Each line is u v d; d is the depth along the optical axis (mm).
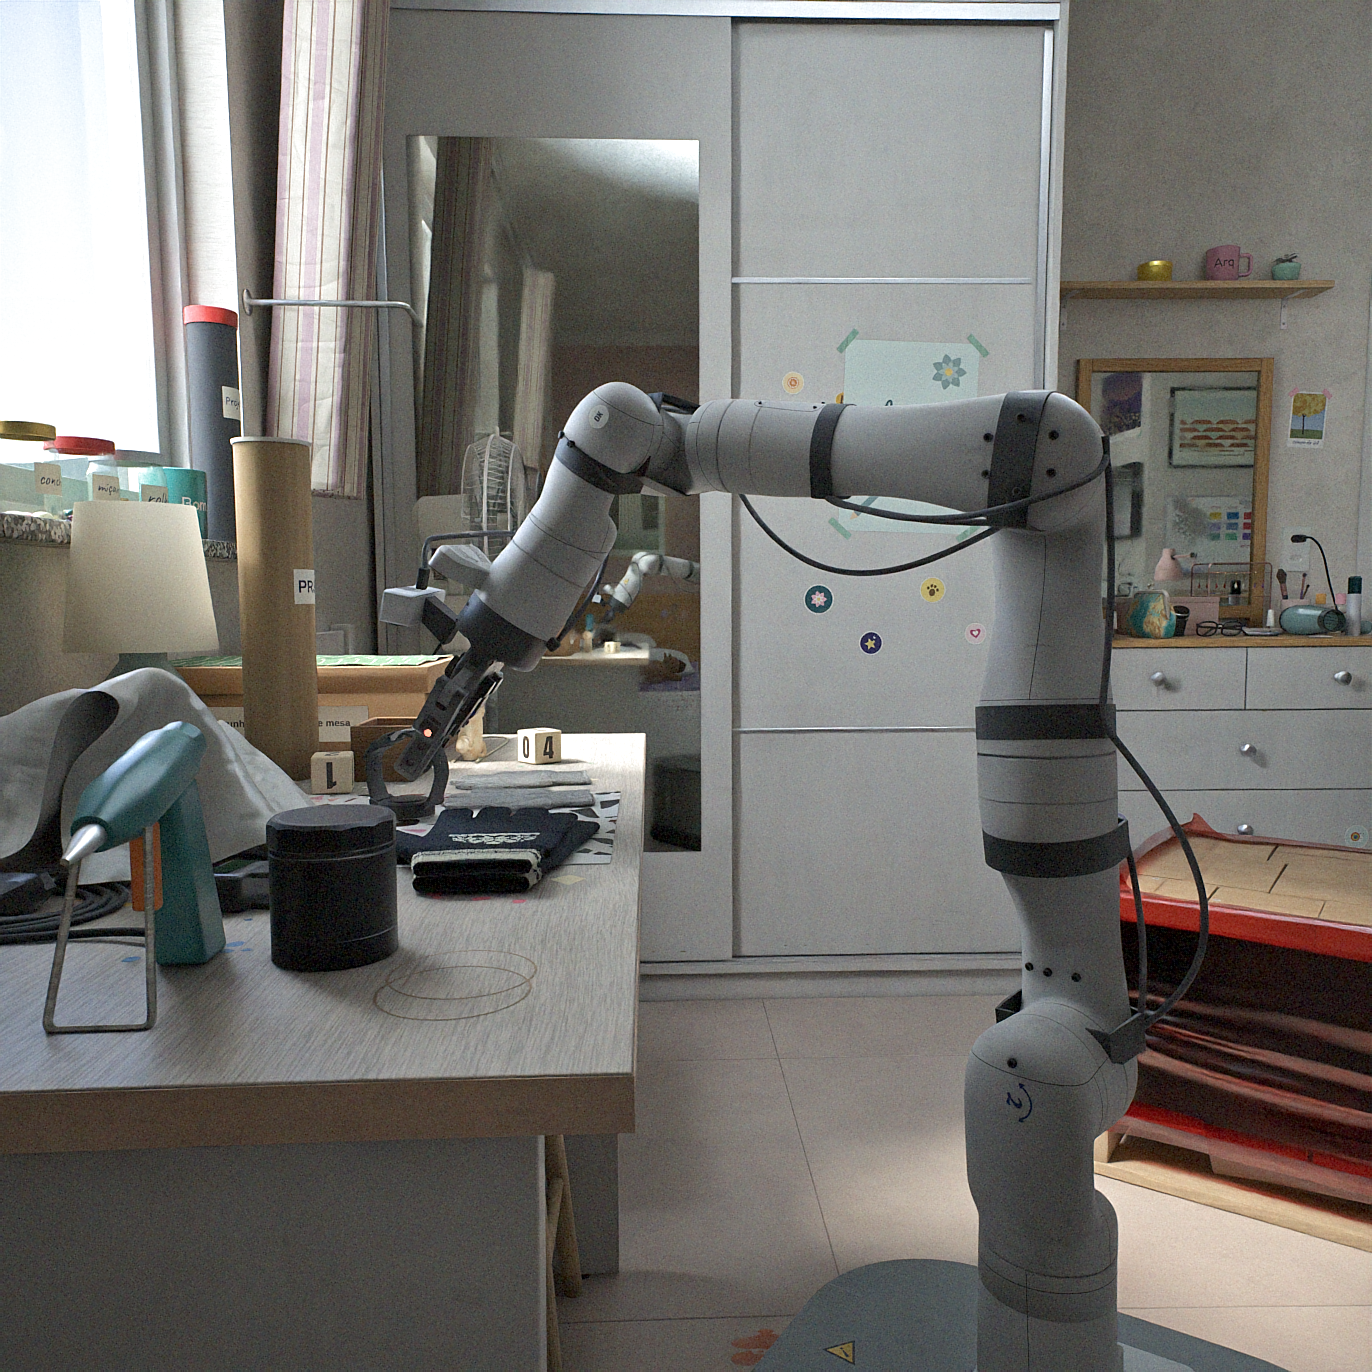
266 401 1827
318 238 1770
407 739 1135
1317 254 3069
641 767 1228
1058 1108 727
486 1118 439
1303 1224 1653
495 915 659
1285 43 3021
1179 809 2718
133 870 529
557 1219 1380
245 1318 473
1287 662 2700
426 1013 505
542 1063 450
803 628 2547
